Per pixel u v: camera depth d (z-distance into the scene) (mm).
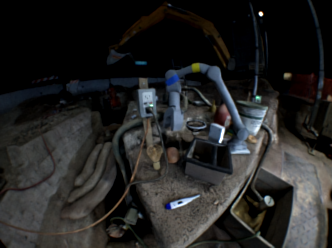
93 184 514
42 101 1381
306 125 964
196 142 386
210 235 387
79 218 281
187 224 143
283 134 1509
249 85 1700
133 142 469
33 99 1181
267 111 1356
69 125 677
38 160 234
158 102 1542
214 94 2652
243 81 1852
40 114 873
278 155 1018
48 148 344
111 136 1332
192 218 156
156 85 5055
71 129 695
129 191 574
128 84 5218
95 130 1225
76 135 756
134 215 268
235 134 425
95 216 399
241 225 267
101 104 3319
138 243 311
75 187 440
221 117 584
